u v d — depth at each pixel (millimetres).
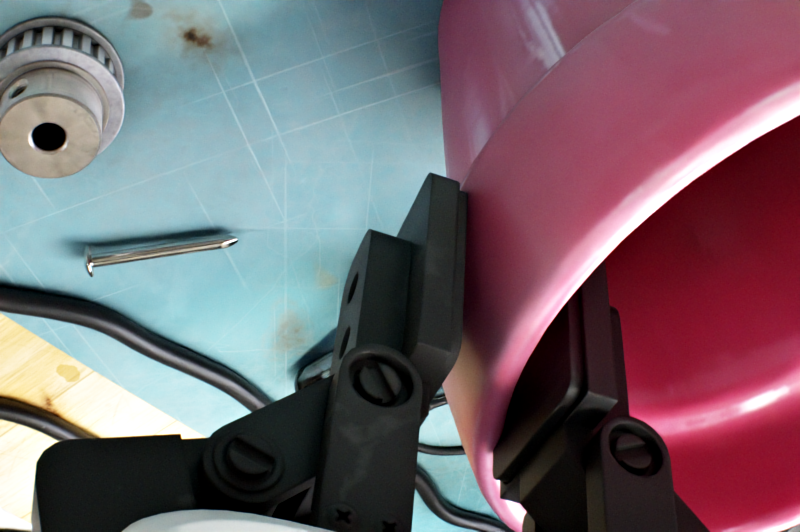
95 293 295
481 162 167
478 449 171
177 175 272
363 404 131
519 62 185
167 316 310
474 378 164
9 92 219
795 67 131
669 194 136
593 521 136
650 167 136
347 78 263
